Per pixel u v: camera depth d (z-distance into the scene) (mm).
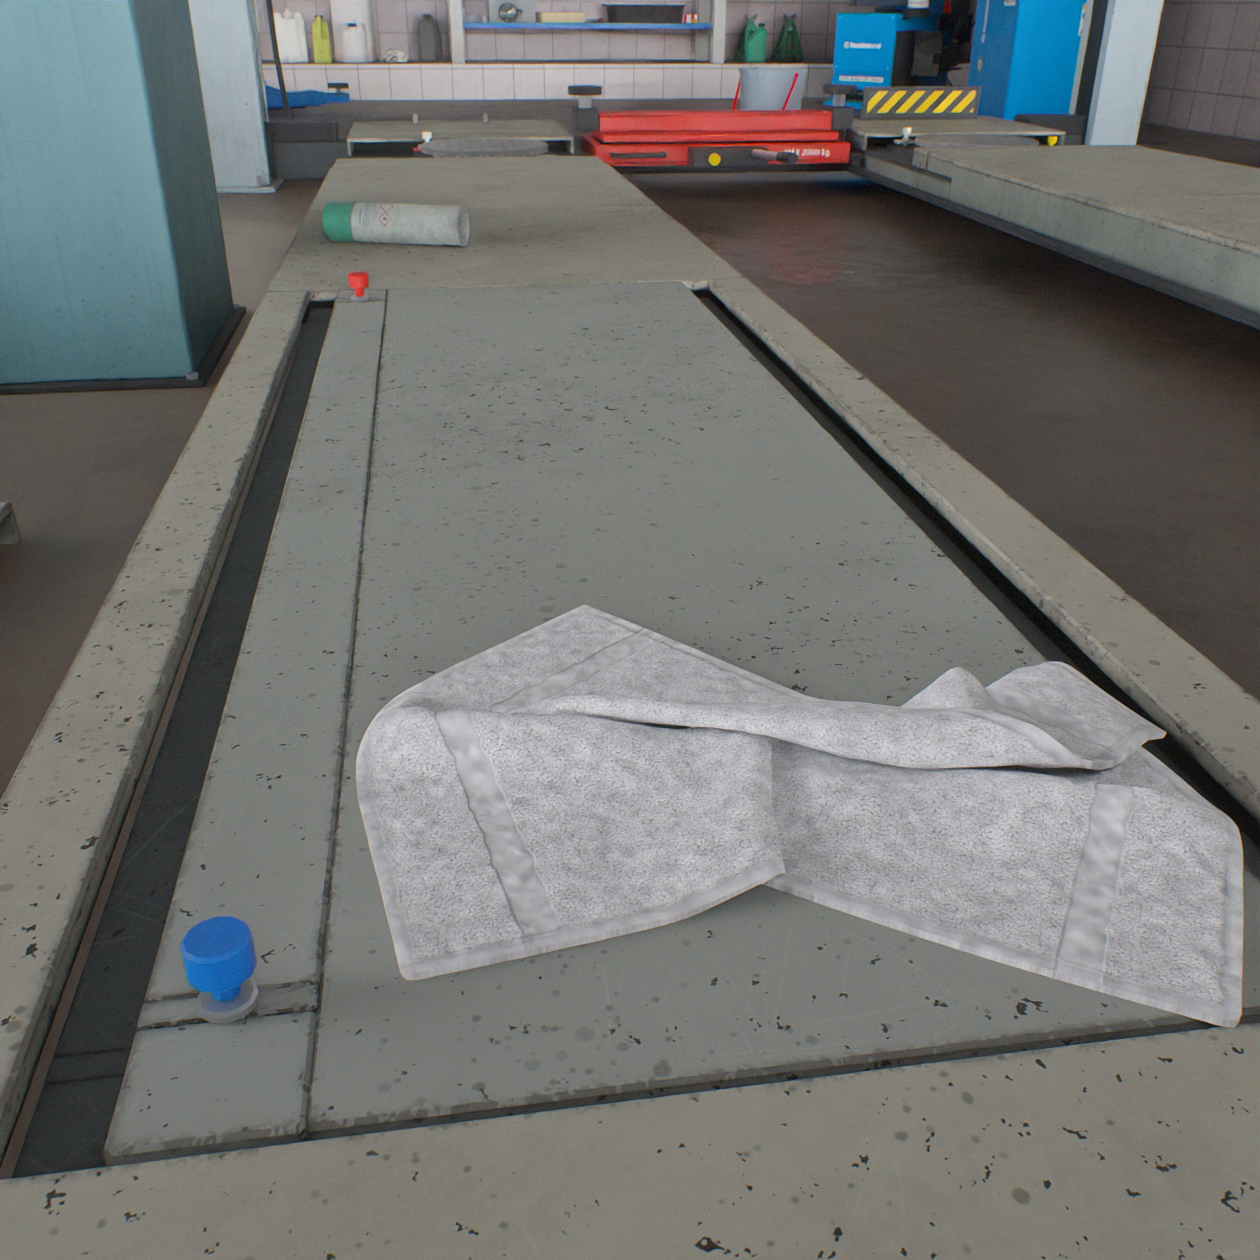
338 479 1011
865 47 7132
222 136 3843
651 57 8477
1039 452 1654
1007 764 594
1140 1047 463
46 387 1874
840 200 3805
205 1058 455
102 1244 387
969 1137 425
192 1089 442
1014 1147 422
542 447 1087
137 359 1894
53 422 1749
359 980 492
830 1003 482
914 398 1880
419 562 862
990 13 6098
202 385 1909
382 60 7815
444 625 774
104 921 559
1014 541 901
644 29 8386
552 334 1462
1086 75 4369
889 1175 411
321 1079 447
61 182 1762
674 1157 417
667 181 4197
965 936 511
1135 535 1395
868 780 592
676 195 3887
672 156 3716
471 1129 427
